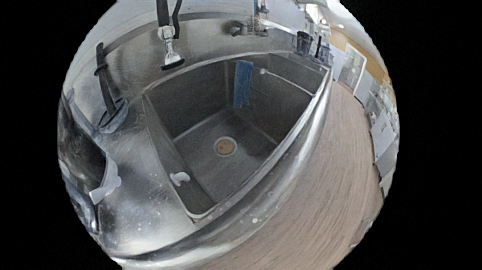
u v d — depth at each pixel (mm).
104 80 144
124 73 221
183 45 315
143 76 288
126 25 108
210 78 475
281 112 396
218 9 284
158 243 68
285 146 154
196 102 511
